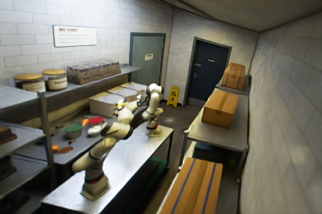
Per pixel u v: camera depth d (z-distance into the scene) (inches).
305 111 17.85
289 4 21.81
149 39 115.13
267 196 22.19
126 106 58.37
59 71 57.50
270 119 31.30
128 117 49.38
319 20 20.74
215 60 158.56
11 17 46.87
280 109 26.81
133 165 60.76
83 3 65.15
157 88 73.13
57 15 57.65
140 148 68.78
